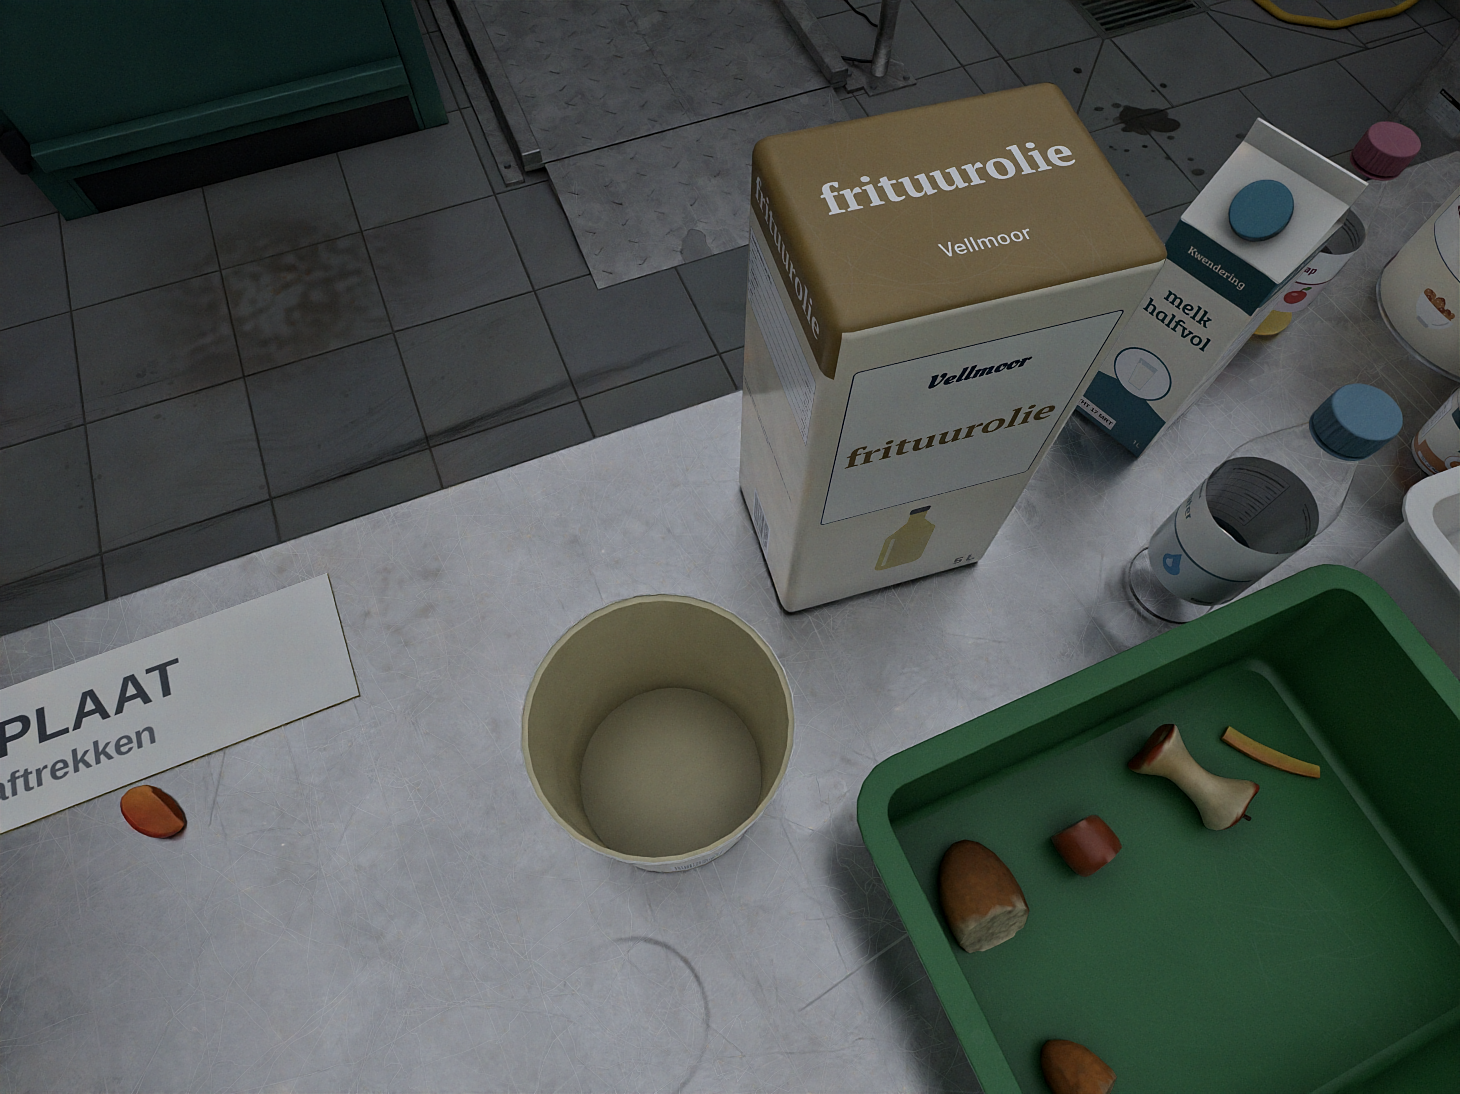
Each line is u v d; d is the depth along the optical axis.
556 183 1.980
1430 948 0.526
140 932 0.521
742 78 2.134
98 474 1.680
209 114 1.829
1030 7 2.342
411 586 0.619
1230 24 2.327
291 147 2.007
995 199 0.376
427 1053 0.497
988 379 0.410
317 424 1.737
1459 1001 0.514
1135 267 0.367
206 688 0.583
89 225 1.949
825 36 2.157
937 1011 0.511
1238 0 2.371
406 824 0.550
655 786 0.561
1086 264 0.362
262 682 0.585
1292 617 0.550
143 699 0.579
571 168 1.997
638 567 0.628
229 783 0.559
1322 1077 0.496
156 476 1.680
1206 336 0.563
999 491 0.529
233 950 0.518
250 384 1.775
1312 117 2.173
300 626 0.603
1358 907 0.535
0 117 1.731
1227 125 2.155
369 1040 0.499
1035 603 0.622
